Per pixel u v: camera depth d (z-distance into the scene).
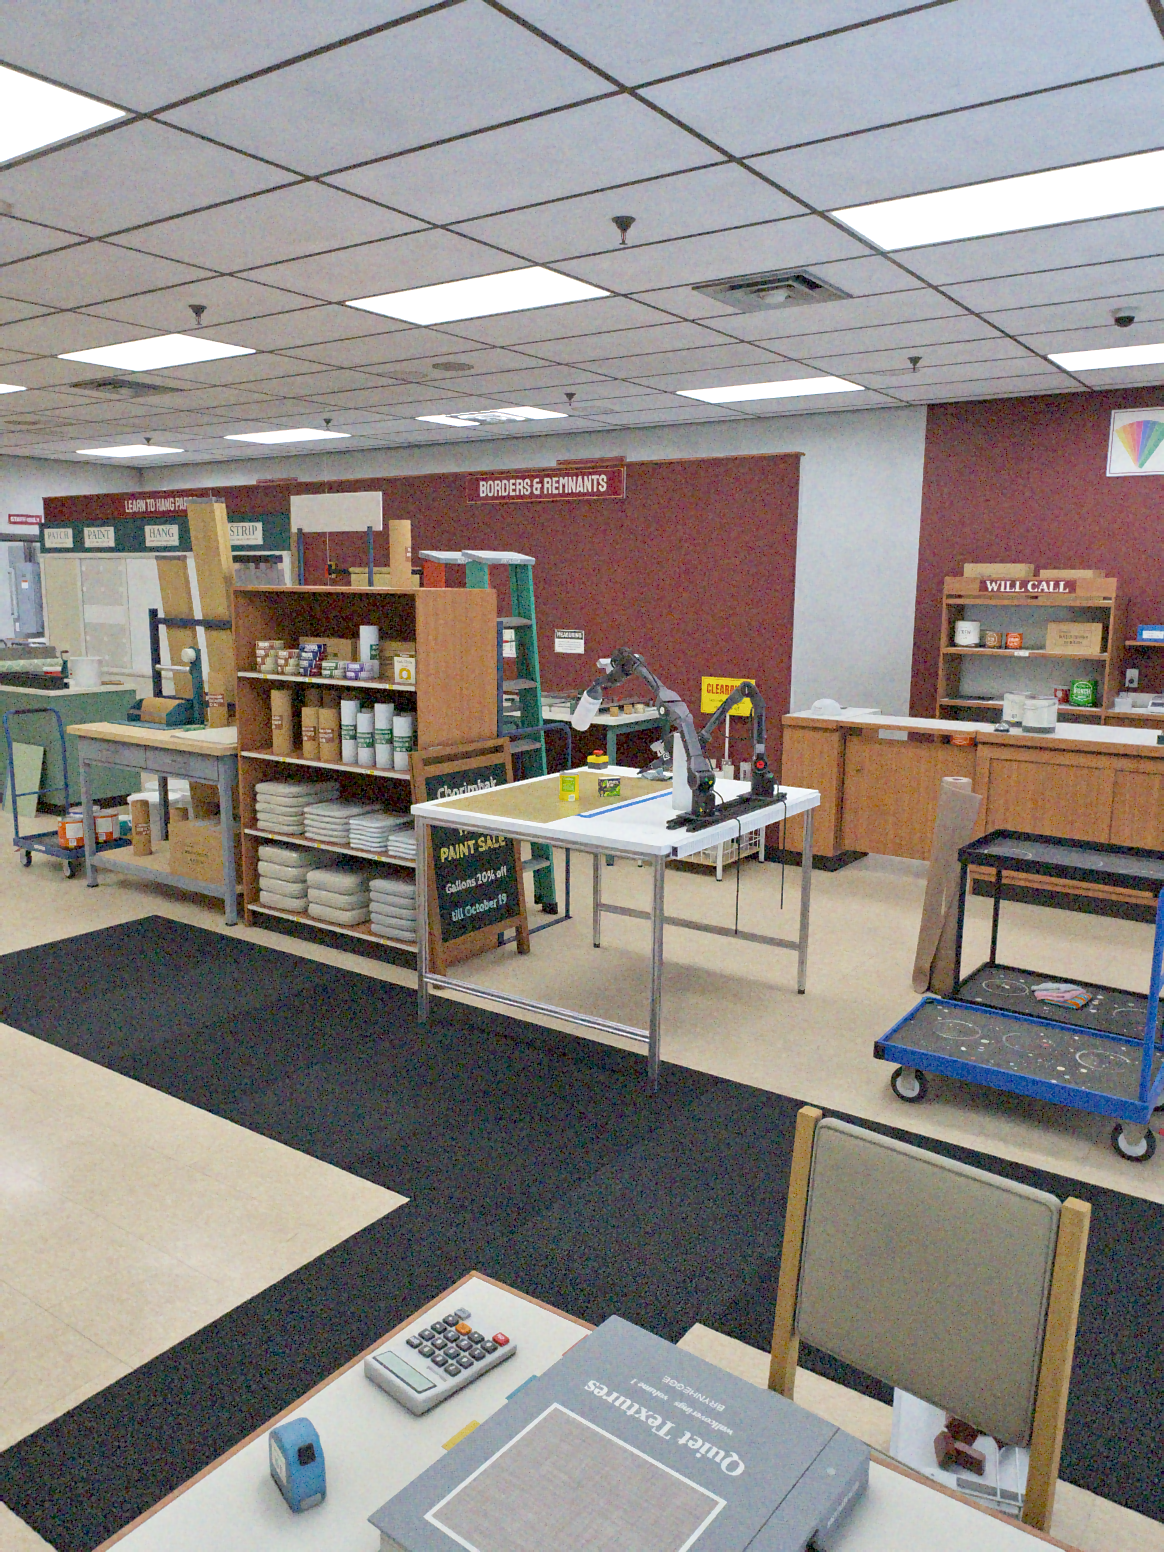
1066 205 3.900
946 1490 1.206
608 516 7.391
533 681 5.682
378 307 5.466
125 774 8.540
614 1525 1.095
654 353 6.482
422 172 3.634
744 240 4.325
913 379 7.239
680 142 3.366
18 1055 4.106
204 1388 2.423
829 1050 4.219
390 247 4.459
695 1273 2.842
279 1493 1.194
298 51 2.806
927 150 3.407
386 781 5.626
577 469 7.465
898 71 2.882
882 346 6.242
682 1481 1.149
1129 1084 3.510
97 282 5.038
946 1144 3.508
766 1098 3.808
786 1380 1.758
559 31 2.691
